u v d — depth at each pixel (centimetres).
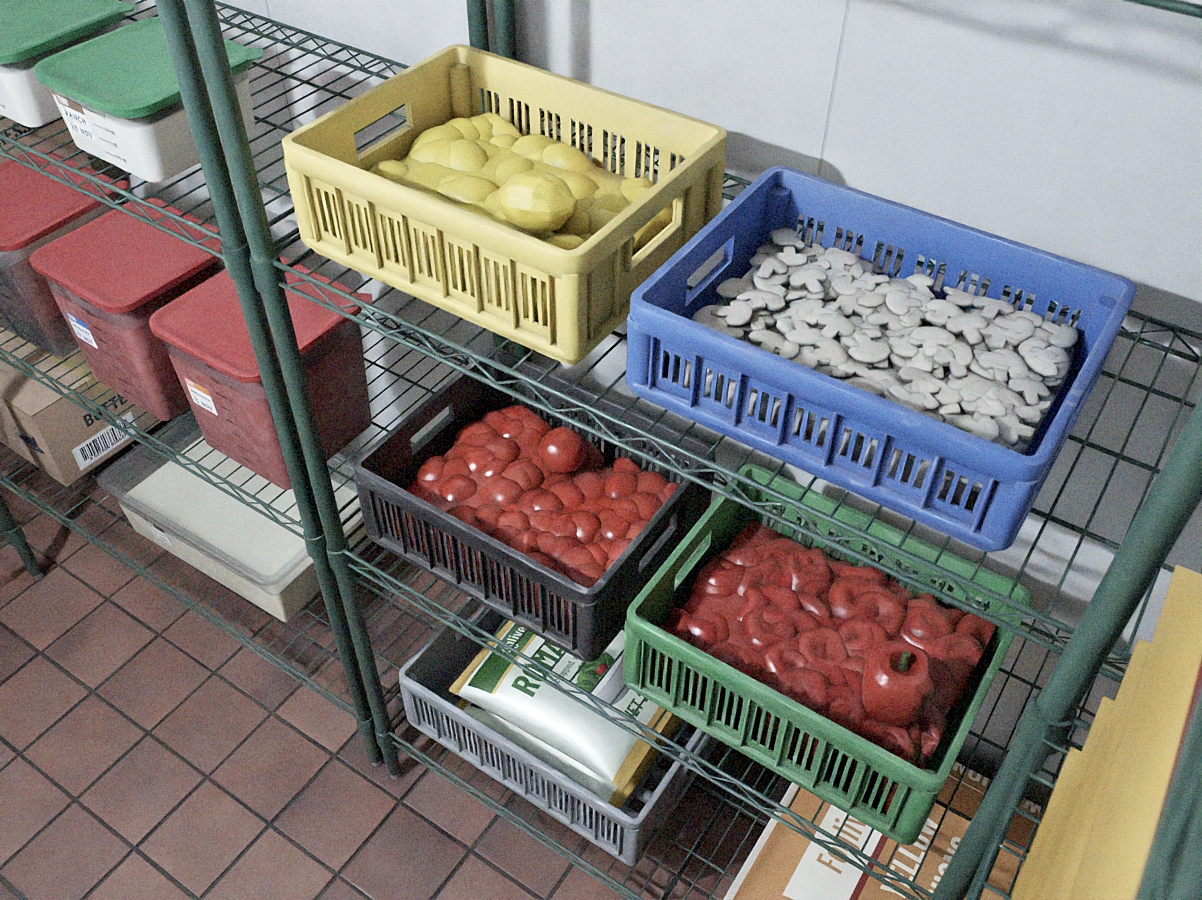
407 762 194.3
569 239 104.1
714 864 165.5
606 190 112.9
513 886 178.4
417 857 181.8
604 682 170.5
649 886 178.7
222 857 181.4
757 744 122.7
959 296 101.0
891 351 94.9
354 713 201.4
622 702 168.3
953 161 113.2
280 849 182.5
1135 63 97.8
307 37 154.4
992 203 113.5
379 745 182.6
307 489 142.2
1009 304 99.5
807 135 121.2
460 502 143.9
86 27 131.0
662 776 174.2
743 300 99.9
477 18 133.5
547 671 133.8
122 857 181.3
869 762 110.9
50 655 209.8
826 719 112.1
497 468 147.6
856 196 103.6
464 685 173.5
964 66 106.7
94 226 161.1
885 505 88.9
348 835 184.4
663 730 176.4
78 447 218.2
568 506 143.6
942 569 84.7
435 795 189.8
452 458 150.4
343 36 154.2
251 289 119.1
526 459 148.7
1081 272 95.3
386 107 115.6
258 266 113.3
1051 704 74.2
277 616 195.9
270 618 216.7
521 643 176.0
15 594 220.3
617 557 136.1
